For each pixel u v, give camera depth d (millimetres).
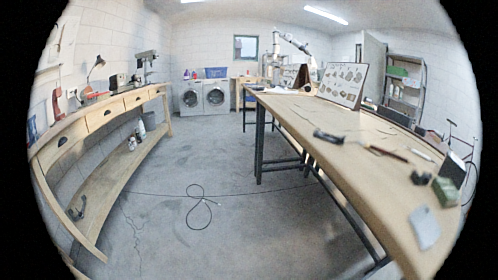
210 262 608
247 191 1217
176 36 2810
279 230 857
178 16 2307
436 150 256
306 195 1163
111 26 740
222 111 3316
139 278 334
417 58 926
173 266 519
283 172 1474
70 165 453
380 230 115
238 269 586
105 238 446
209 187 1232
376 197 155
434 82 817
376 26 1717
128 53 1330
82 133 424
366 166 233
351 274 440
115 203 798
